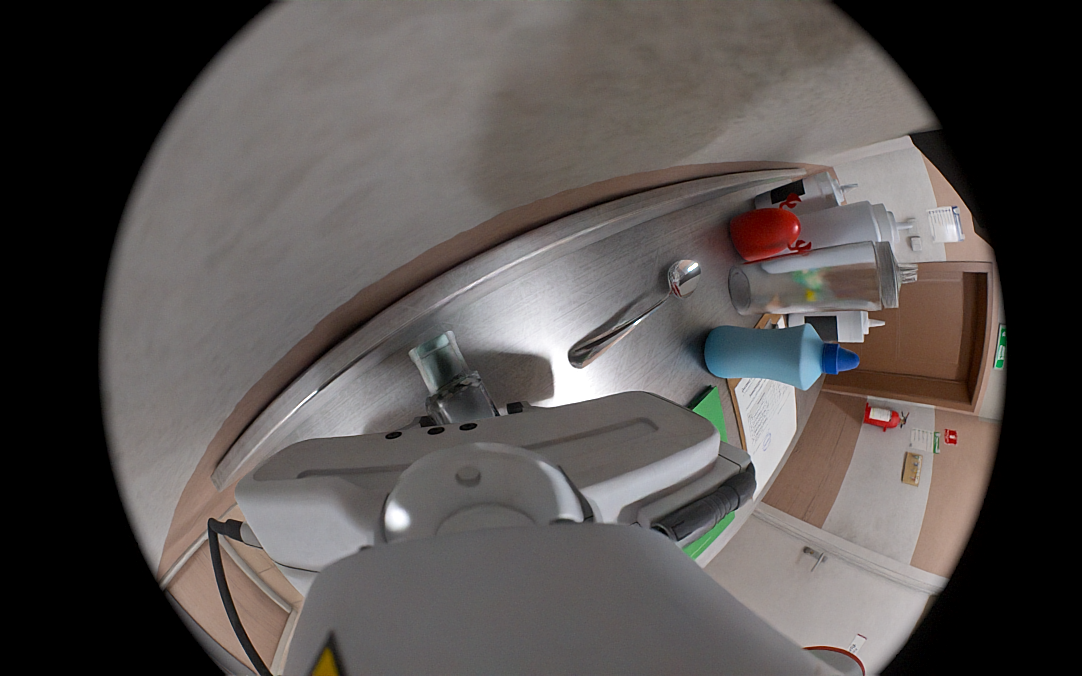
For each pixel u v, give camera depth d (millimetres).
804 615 395
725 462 80
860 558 357
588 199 141
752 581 813
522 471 62
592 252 212
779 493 1143
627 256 224
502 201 89
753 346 202
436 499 56
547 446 93
